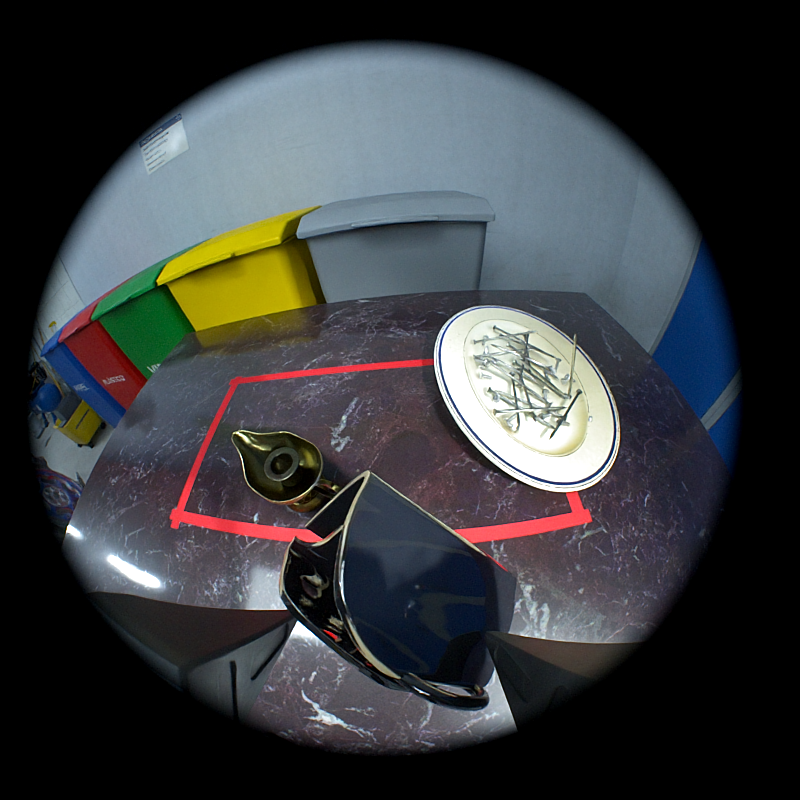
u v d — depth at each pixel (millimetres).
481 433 262
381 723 107
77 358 806
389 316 498
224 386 414
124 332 724
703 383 387
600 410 258
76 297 1067
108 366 864
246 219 955
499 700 109
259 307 701
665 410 262
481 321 415
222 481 283
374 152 773
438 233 545
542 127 604
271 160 768
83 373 901
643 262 814
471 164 785
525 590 172
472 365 358
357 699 124
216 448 320
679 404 263
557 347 350
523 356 333
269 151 737
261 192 870
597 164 654
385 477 270
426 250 581
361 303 553
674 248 595
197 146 649
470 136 695
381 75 520
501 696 111
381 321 488
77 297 1070
